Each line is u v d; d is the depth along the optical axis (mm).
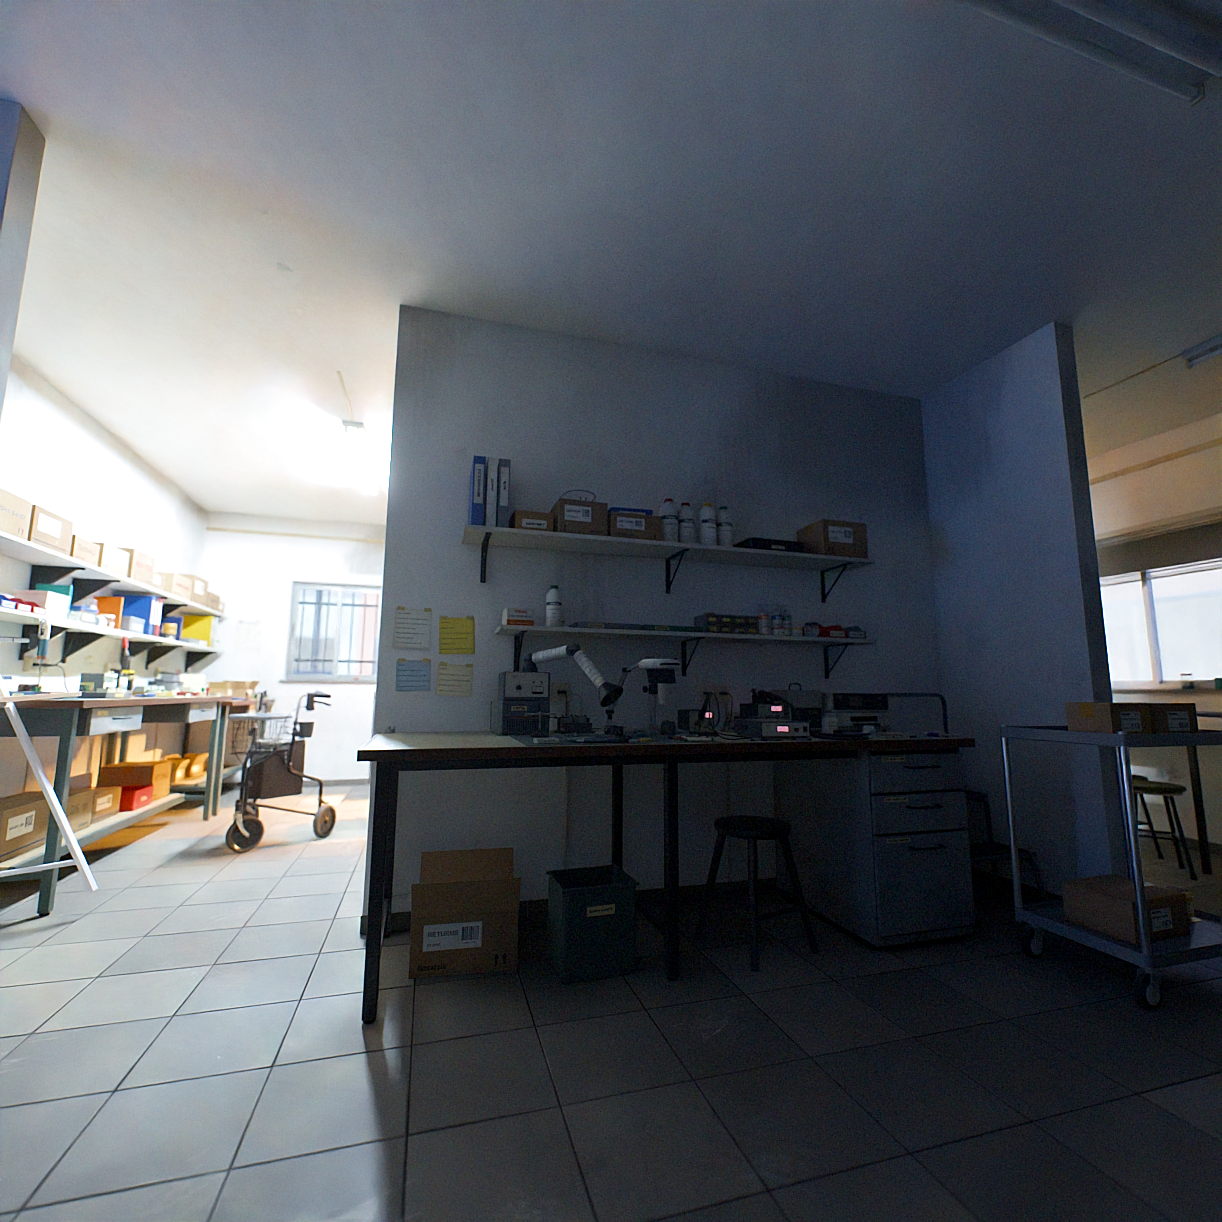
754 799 2853
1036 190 2044
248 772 3496
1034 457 2811
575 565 2748
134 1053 1541
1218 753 3571
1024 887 2756
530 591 2671
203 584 5096
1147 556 3912
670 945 1958
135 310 2733
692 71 1662
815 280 2499
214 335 2922
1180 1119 1331
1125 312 2691
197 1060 1515
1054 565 2697
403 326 2662
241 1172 1165
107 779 3847
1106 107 1754
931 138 1856
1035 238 2259
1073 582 2613
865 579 3210
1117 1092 1420
